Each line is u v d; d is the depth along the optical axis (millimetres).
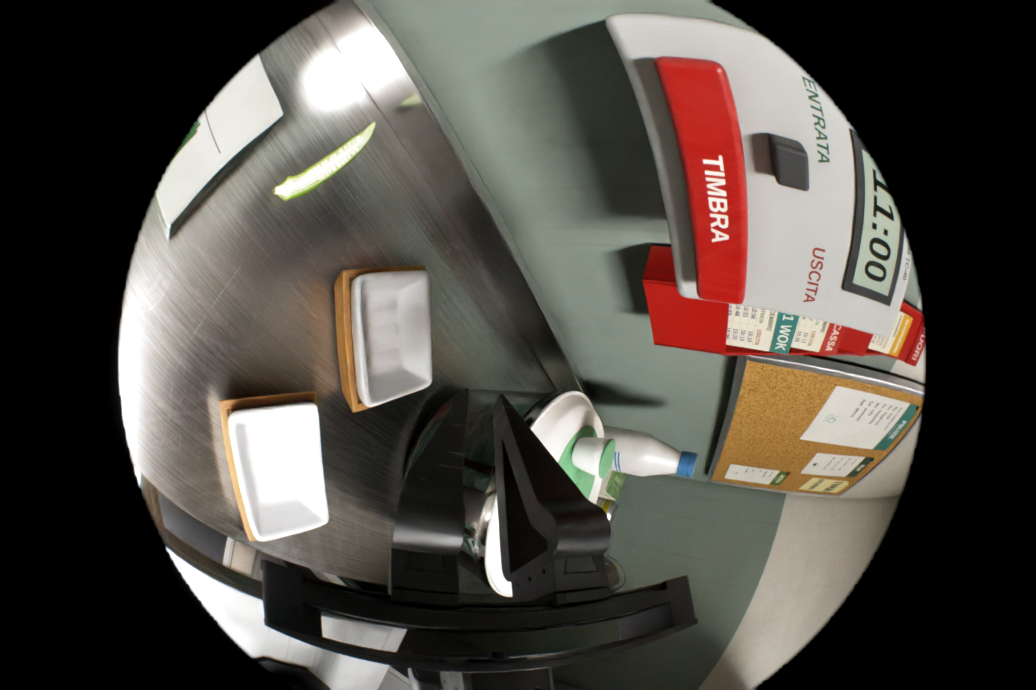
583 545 105
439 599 83
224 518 204
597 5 152
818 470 592
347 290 284
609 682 714
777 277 178
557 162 334
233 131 124
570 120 282
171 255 145
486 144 342
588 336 592
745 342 361
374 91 266
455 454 124
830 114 64
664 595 104
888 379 277
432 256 410
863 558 478
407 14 188
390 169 330
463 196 379
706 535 912
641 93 126
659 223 348
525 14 181
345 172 285
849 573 495
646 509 1042
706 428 696
